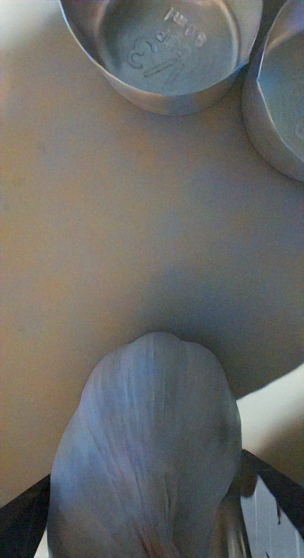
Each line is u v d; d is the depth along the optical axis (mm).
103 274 116
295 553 70
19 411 111
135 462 77
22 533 81
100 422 82
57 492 81
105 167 119
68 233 116
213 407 86
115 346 115
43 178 116
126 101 122
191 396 86
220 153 125
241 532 106
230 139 125
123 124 121
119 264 117
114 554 72
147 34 123
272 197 126
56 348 113
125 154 120
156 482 75
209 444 82
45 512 91
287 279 124
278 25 111
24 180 116
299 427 121
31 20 120
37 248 115
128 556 71
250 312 121
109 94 121
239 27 124
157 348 92
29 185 116
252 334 121
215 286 121
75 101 119
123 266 117
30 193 116
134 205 119
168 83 122
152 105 106
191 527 78
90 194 118
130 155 120
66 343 114
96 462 80
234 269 122
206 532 83
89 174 118
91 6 113
